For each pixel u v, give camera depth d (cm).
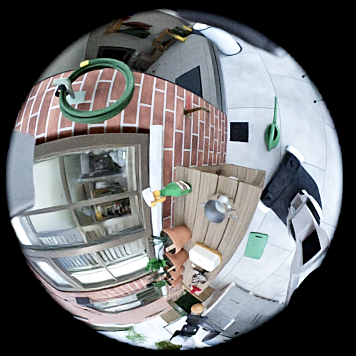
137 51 134.4
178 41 94.6
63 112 15.7
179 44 97.9
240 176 76.4
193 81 113.0
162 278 93.1
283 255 48.2
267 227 72.8
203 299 110.0
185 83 125.1
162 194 41.6
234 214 33.5
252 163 84.2
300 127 33.8
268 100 52.1
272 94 45.4
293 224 20.3
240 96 74.3
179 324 49.5
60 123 20.0
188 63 106.7
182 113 57.4
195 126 66.9
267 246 69.1
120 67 20.5
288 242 47.9
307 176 31.2
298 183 39.1
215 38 30.4
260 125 68.8
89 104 26.2
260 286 57.4
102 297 40.4
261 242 74.5
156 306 136.1
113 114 29.0
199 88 109.8
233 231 33.9
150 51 145.1
